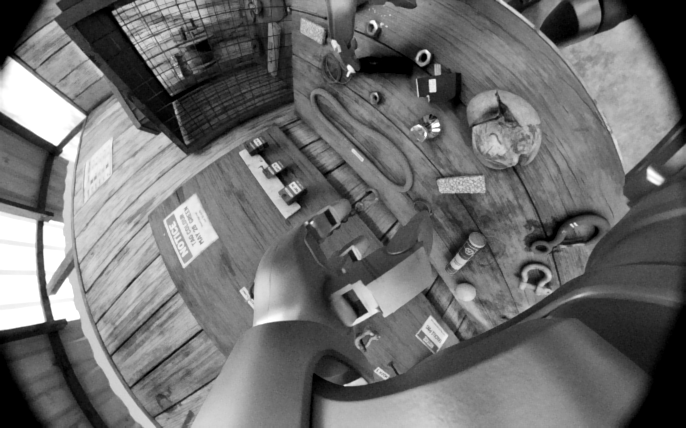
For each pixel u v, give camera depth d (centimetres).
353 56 19.2
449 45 12.7
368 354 41.4
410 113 27.5
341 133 49.8
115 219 34.0
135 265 33.2
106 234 30.7
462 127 20.8
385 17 15.0
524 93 9.5
